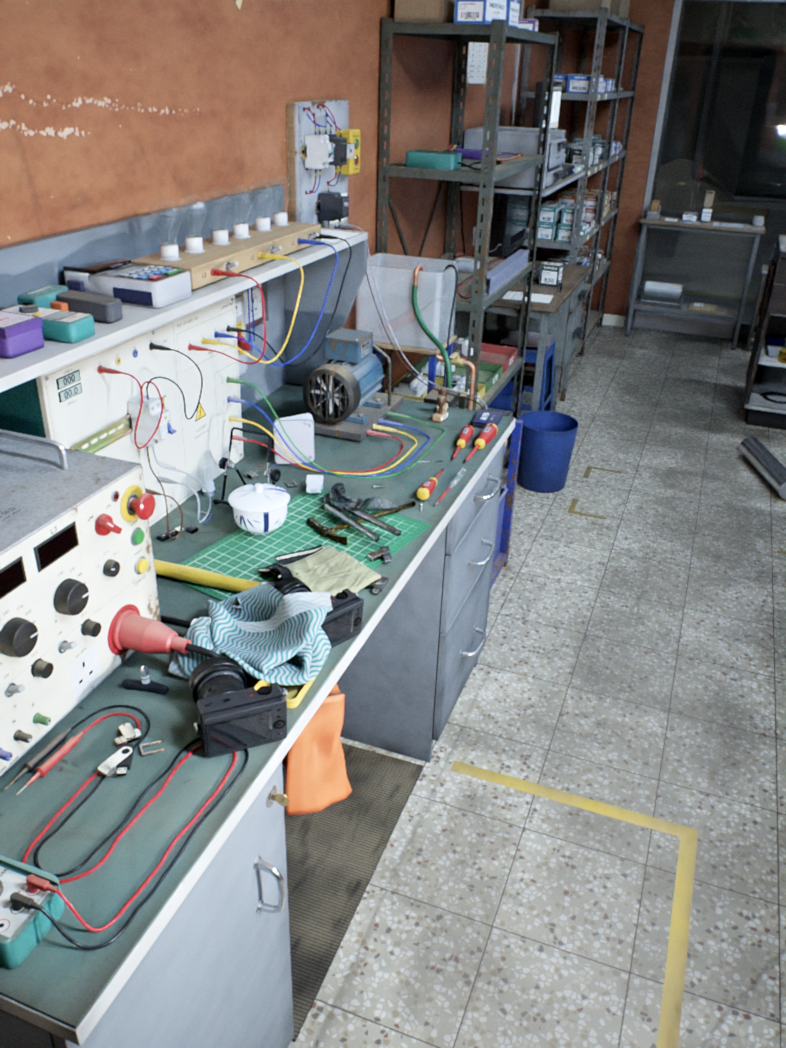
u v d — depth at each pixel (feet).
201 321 5.686
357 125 8.679
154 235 5.834
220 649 4.111
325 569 5.083
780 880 6.584
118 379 4.987
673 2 17.539
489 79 8.539
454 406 8.303
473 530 7.140
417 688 7.276
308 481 6.082
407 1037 5.437
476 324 9.705
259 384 7.664
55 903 2.986
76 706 4.030
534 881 6.525
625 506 12.206
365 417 7.068
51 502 3.727
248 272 5.767
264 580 5.036
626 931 6.160
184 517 5.718
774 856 6.788
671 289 19.553
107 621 4.097
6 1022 2.857
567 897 6.404
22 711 3.643
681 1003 5.681
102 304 4.521
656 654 9.123
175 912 3.342
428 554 6.637
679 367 18.056
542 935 6.115
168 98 5.791
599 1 13.869
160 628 4.139
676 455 13.888
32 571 3.534
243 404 7.462
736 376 17.640
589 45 18.432
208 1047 3.926
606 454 13.838
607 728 8.074
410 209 10.586
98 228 5.297
